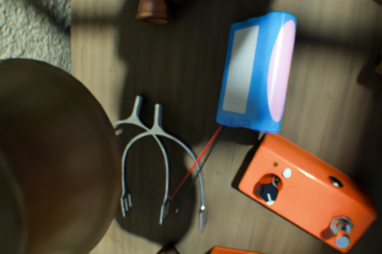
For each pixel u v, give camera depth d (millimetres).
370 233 198
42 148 68
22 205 52
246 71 167
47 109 81
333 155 195
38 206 59
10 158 53
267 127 153
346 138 188
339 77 178
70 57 304
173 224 282
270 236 238
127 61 248
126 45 244
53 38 275
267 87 152
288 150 190
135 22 233
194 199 261
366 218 163
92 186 90
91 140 92
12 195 50
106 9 242
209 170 245
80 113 92
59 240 80
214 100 224
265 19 154
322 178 173
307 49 183
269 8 185
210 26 207
